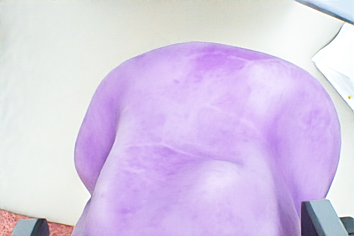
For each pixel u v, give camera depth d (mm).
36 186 493
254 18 505
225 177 187
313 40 527
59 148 489
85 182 249
